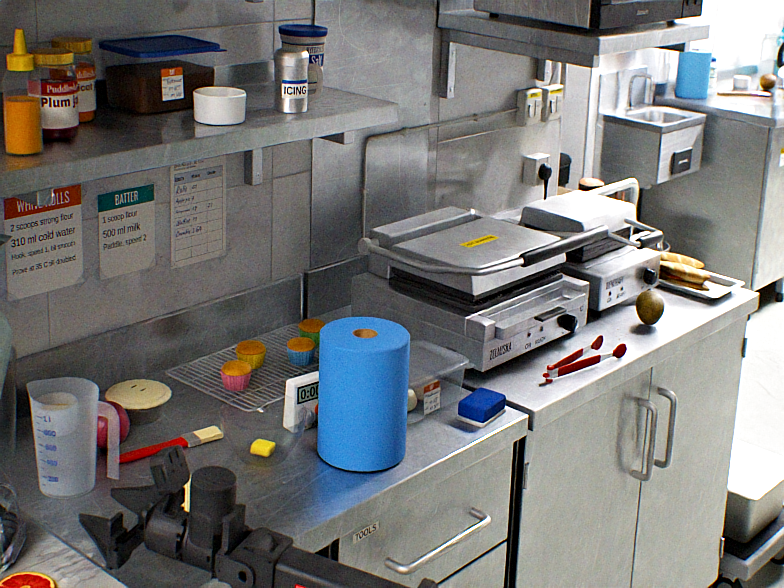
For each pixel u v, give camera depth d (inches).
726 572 144.47
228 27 101.80
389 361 85.95
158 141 82.63
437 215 118.33
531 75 137.27
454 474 91.78
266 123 89.81
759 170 232.00
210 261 105.45
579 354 109.11
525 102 135.08
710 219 240.63
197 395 98.23
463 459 92.26
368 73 115.95
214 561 63.44
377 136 118.14
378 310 111.06
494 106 133.00
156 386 94.52
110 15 92.61
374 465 87.55
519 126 137.45
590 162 233.05
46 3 88.19
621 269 120.93
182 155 83.42
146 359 101.04
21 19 86.90
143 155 80.86
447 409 98.37
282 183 110.30
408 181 123.80
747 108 236.22
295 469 87.50
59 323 94.59
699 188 241.08
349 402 86.25
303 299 115.51
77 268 94.66
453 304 106.57
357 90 115.24
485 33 118.40
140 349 100.33
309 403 93.14
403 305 108.87
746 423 195.28
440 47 123.84
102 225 95.68
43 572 71.87
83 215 94.34
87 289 96.00
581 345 113.01
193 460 87.92
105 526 63.38
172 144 82.58
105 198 95.39
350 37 113.07
